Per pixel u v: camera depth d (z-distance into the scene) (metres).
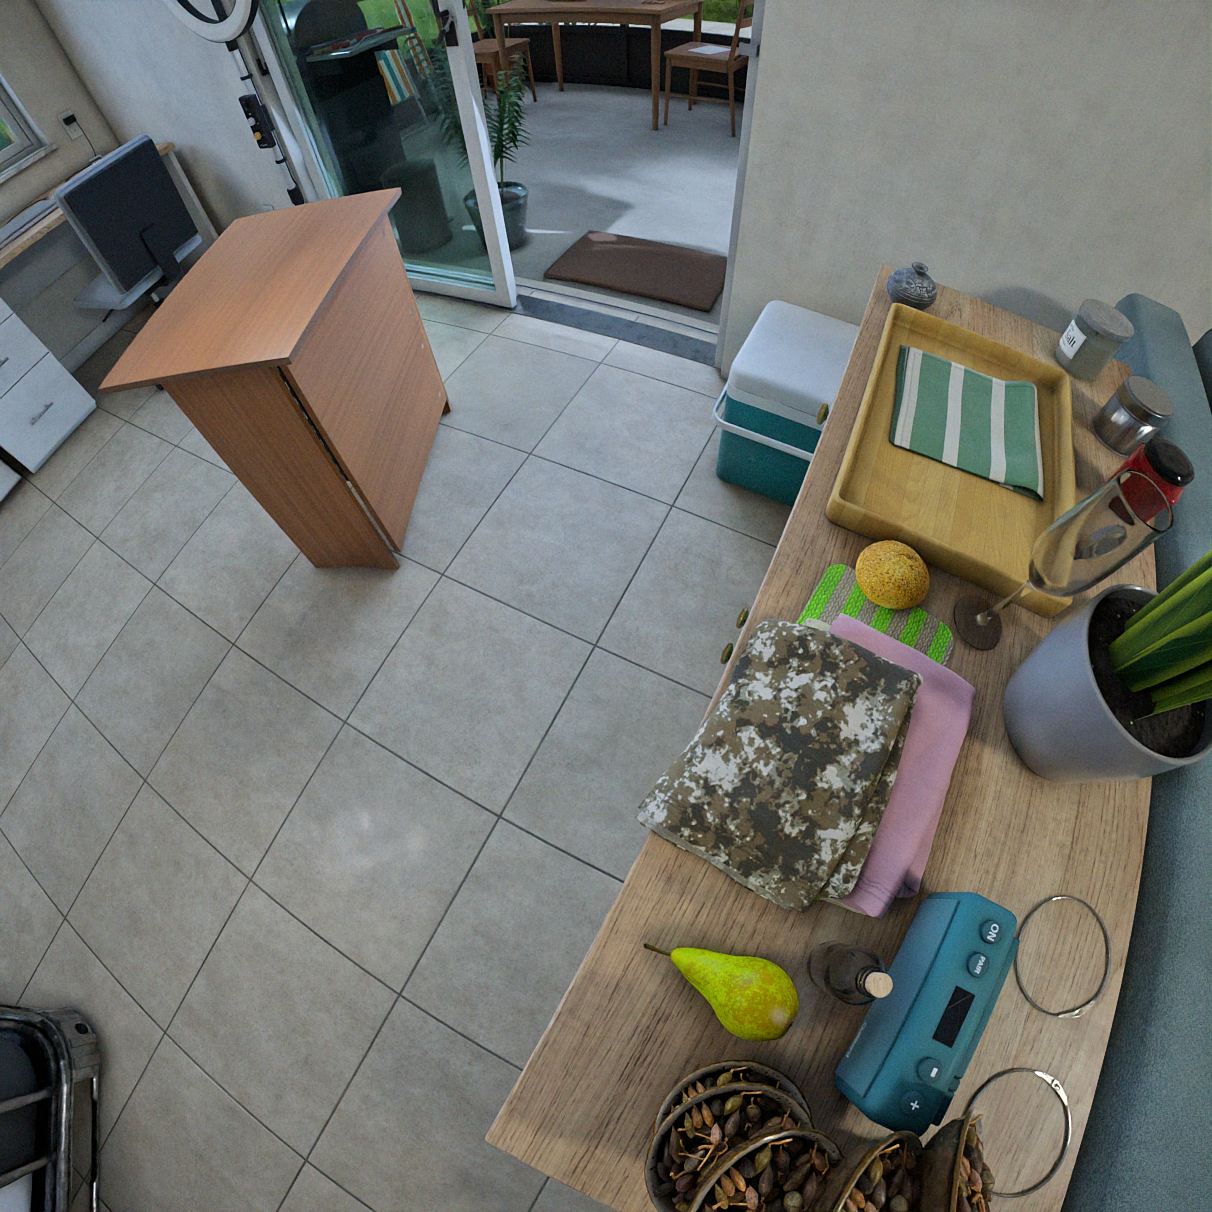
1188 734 0.313
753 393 1.252
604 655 1.356
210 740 1.289
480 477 1.622
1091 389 0.644
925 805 0.388
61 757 1.268
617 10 2.306
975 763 0.433
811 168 1.076
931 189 0.981
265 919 1.088
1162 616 0.291
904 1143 0.239
